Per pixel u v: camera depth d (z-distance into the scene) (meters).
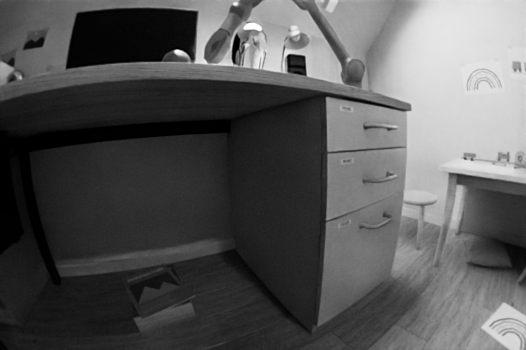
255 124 0.733
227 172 1.095
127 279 0.660
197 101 0.453
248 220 0.890
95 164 0.751
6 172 0.283
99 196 0.771
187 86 0.315
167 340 0.489
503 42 0.605
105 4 0.619
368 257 0.600
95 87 0.224
